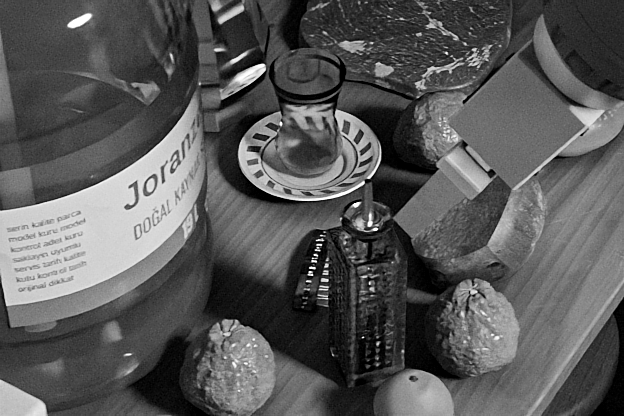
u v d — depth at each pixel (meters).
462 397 1.158
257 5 1.357
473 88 1.387
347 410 1.157
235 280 1.256
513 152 0.938
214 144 1.371
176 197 1.097
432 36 1.424
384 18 1.448
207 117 1.379
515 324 1.147
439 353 1.148
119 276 1.086
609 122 1.313
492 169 0.964
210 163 1.355
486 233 1.179
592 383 1.551
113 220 1.054
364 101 1.399
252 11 1.337
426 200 1.003
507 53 1.432
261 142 1.351
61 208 1.026
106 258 1.070
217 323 1.131
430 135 1.285
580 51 0.852
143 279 1.104
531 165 0.935
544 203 1.199
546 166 1.325
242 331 1.126
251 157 1.336
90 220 1.043
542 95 0.903
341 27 1.444
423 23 1.439
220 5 1.312
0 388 0.700
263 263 1.267
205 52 1.322
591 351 1.580
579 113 0.895
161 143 1.054
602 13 0.828
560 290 1.226
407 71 1.396
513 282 1.235
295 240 1.283
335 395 1.167
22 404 0.693
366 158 1.326
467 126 0.950
